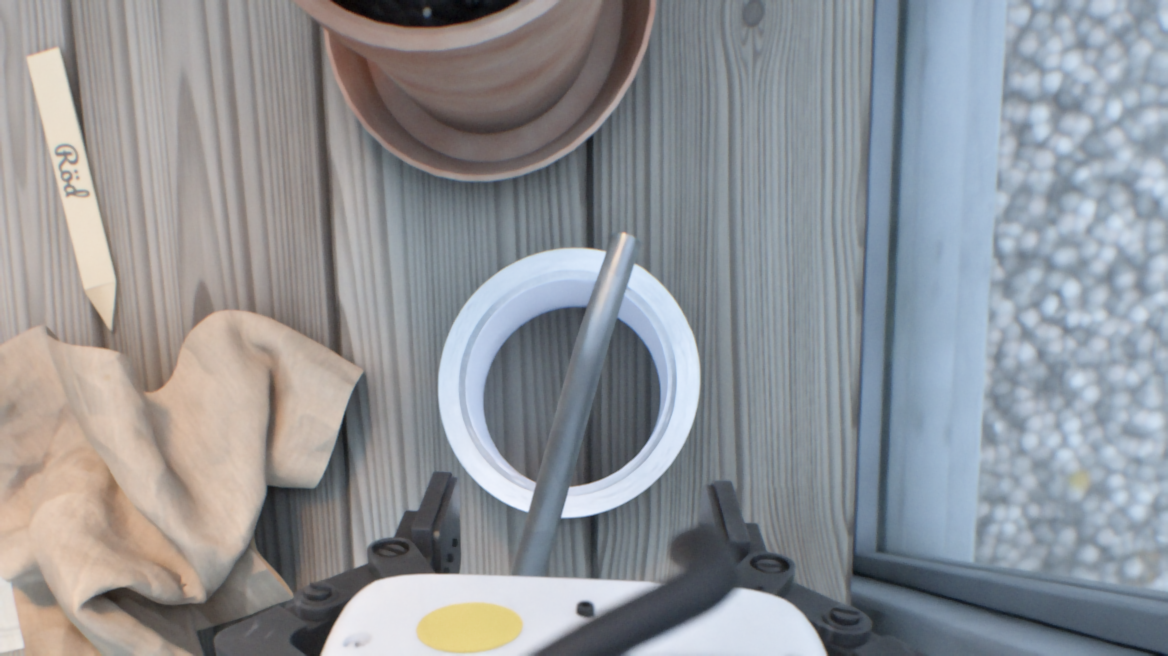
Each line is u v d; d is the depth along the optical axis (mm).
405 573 205
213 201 386
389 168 374
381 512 399
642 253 366
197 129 381
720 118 354
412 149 357
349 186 377
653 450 344
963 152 536
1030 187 1054
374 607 179
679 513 382
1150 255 1050
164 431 369
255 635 198
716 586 85
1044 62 1031
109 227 394
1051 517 1113
